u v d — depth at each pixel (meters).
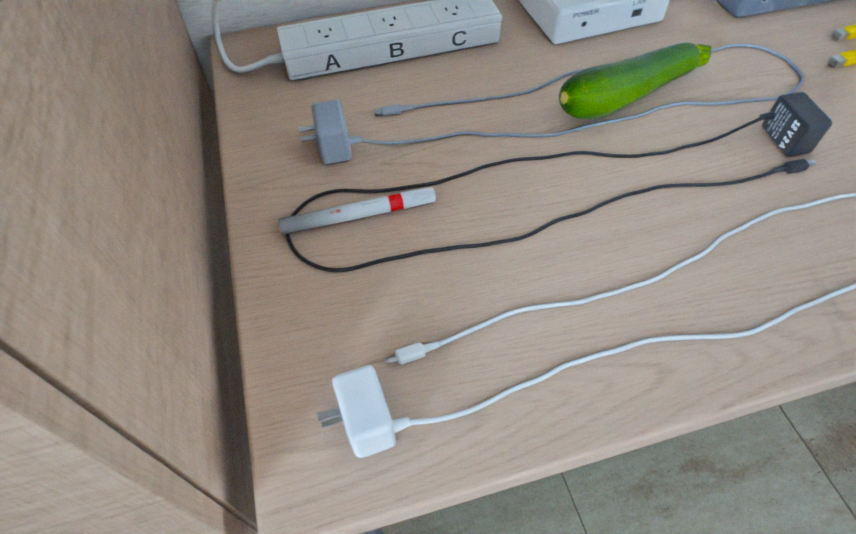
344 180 0.553
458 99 0.620
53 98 0.271
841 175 0.544
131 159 0.364
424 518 1.058
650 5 0.669
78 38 0.322
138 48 0.444
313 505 0.380
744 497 1.066
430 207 0.531
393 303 0.471
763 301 0.465
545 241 0.505
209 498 0.363
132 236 0.333
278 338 0.454
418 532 1.044
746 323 0.453
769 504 1.058
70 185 0.267
